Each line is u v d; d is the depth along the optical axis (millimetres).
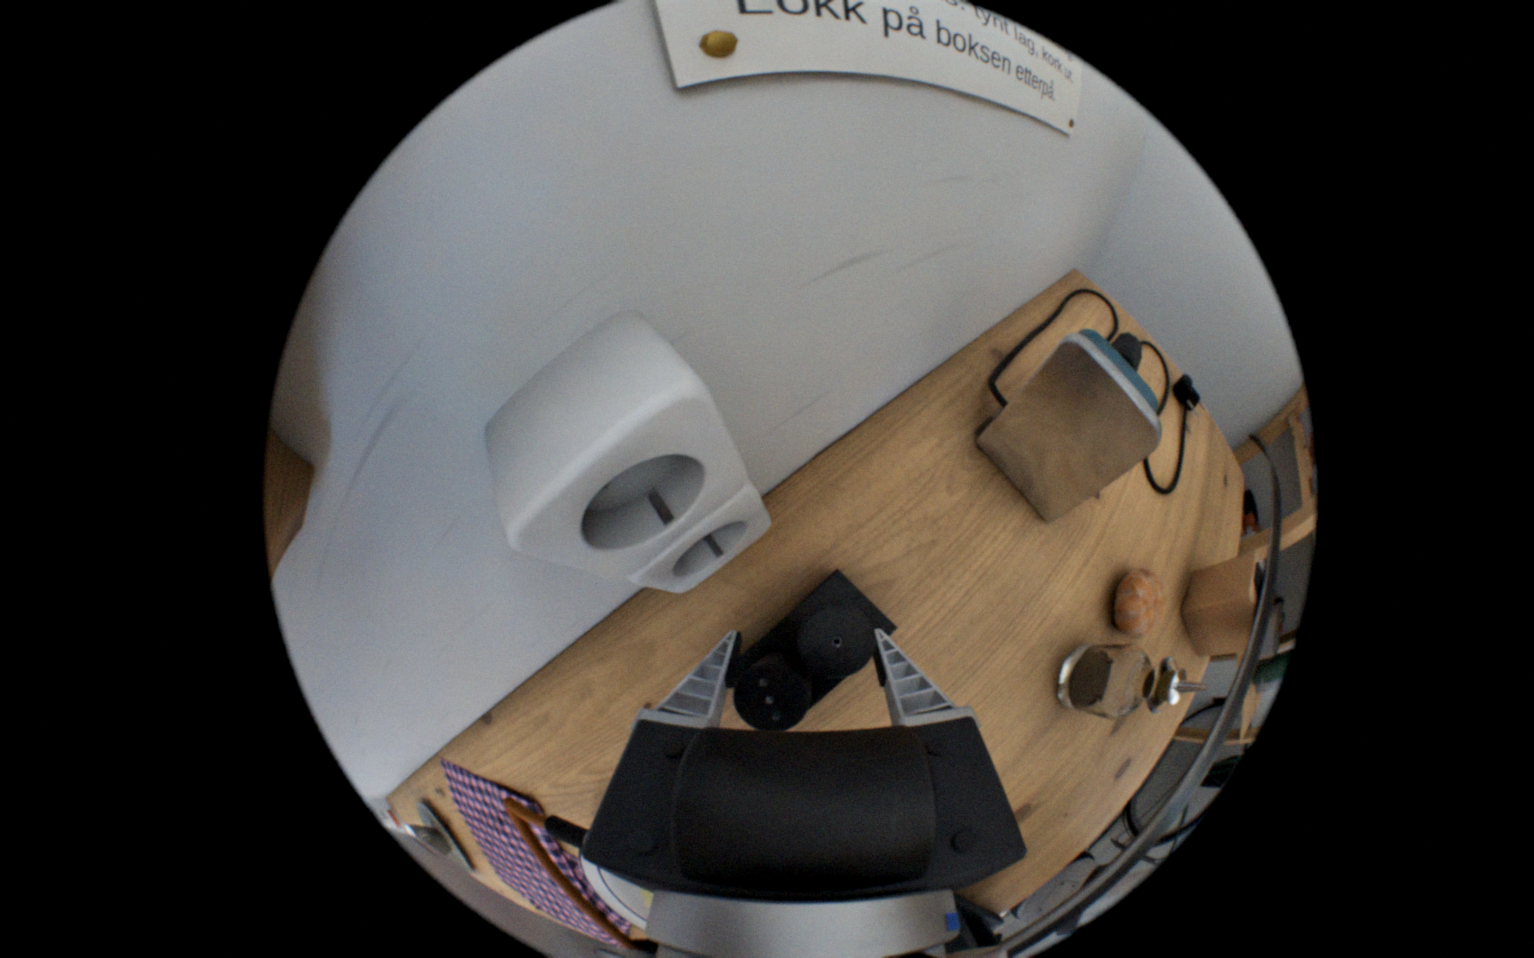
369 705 59
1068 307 313
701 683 117
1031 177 117
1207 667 442
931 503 241
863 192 90
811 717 197
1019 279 247
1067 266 321
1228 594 106
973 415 264
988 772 52
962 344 287
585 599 192
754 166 64
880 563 230
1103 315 310
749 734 60
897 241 123
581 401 69
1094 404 132
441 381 52
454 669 127
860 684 203
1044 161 104
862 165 79
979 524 232
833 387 199
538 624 171
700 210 69
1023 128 74
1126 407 113
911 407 270
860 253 119
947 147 81
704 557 170
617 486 103
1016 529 228
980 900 101
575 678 213
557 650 218
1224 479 203
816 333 148
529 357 70
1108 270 416
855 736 58
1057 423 165
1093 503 226
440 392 54
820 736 59
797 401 186
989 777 51
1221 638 109
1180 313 300
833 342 162
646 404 66
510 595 133
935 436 260
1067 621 197
